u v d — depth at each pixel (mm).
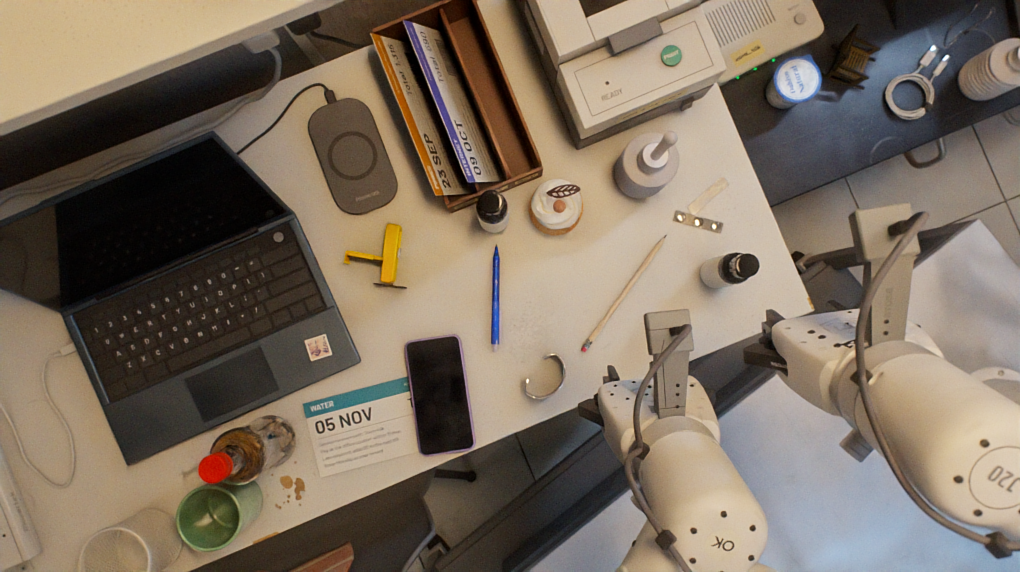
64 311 1041
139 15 516
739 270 917
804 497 1109
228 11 516
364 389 1055
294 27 879
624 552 1106
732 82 1273
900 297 559
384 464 1054
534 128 1068
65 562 1049
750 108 1272
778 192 1268
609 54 948
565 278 1062
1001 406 456
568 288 1062
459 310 1060
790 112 1272
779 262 1064
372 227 1063
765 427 1111
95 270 983
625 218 1065
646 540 611
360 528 1301
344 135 1056
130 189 869
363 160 1056
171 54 515
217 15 516
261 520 1051
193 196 925
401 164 1066
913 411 488
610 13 924
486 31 999
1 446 1050
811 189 1269
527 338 1060
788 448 1111
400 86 991
